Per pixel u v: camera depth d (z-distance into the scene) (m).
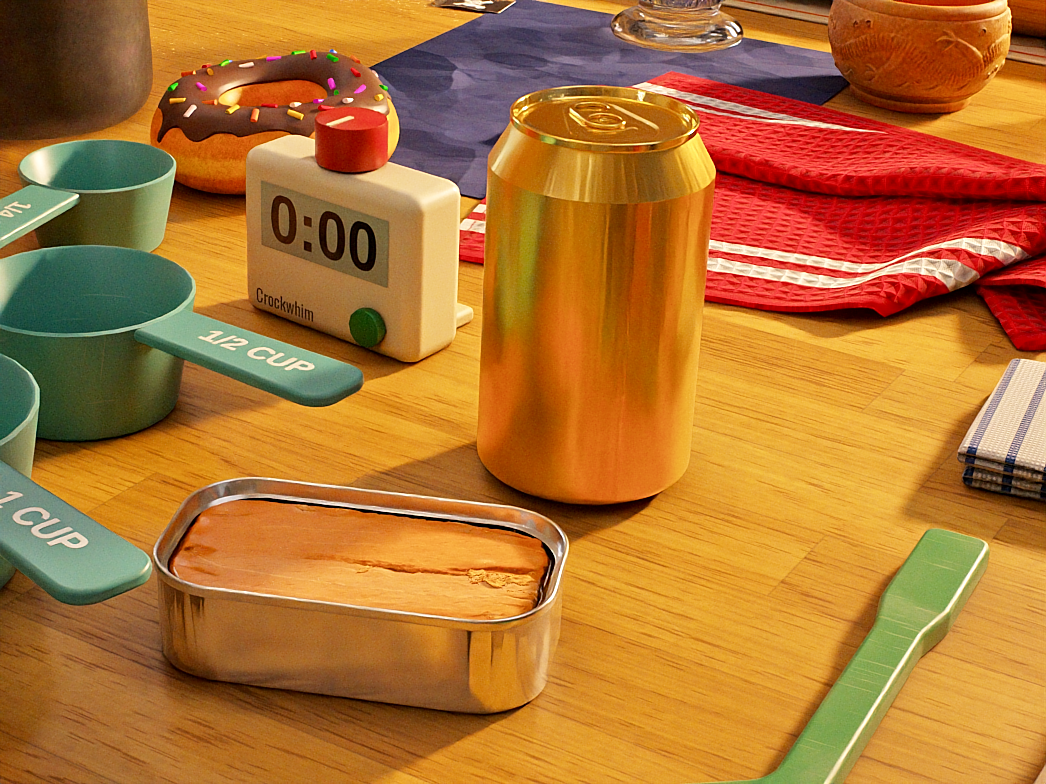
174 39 1.038
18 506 0.496
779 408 0.679
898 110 0.979
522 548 0.539
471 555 0.535
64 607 0.549
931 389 0.697
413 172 0.689
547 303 0.578
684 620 0.556
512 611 0.512
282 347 0.610
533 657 0.510
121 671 0.522
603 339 0.579
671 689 0.526
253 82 0.870
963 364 0.717
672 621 0.556
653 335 0.583
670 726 0.511
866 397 0.689
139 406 0.636
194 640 0.515
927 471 0.642
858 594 0.573
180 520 0.540
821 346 0.726
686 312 0.589
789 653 0.544
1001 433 0.635
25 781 0.479
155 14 1.079
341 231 0.689
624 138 0.573
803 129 0.912
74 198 0.743
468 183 0.860
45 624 0.541
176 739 0.497
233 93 0.863
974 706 0.525
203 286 0.751
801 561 0.588
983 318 0.755
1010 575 0.586
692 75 1.016
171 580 0.510
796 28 1.107
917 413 0.680
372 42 1.047
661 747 0.503
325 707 0.512
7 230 0.710
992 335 0.741
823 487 0.630
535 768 0.493
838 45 0.978
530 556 0.536
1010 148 0.937
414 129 0.921
